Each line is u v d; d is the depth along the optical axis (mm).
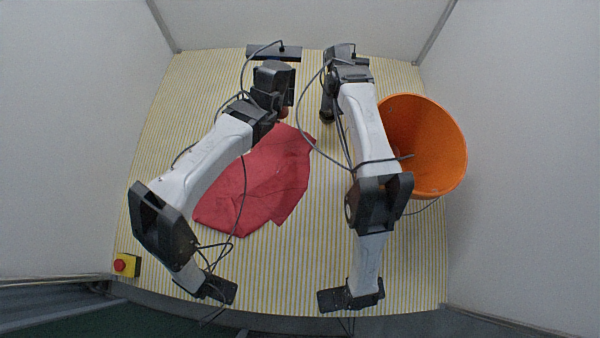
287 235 658
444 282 607
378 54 900
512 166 413
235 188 699
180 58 897
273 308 583
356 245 432
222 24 789
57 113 386
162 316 1203
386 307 585
